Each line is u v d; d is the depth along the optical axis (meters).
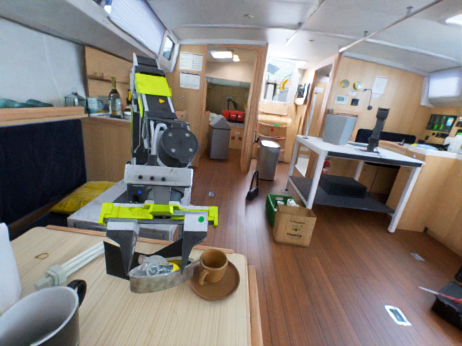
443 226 2.104
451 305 1.256
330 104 3.119
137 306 0.406
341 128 2.271
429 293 1.490
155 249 0.558
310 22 2.082
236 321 0.403
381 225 2.361
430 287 1.546
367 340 1.121
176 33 2.638
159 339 0.357
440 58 2.349
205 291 0.448
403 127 3.167
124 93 2.298
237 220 2.088
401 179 2.336
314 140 2.481
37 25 1.255
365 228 2.253
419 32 1.938
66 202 1.100
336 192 2.425
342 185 2.396
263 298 1.285
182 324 0.385
